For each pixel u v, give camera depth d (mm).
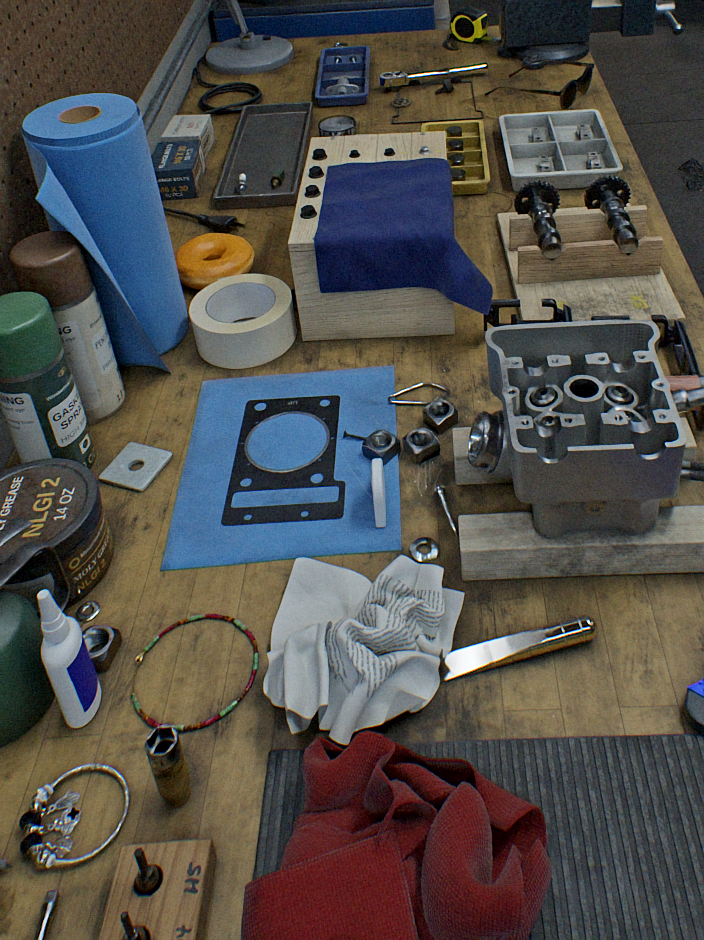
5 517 810
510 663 746
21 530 726
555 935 597
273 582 823
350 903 574
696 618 771
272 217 1349
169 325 1089
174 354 1097
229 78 1800
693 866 622
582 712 711
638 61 4075
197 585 826
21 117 1022
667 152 3362
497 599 794
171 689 748
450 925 555
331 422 982
